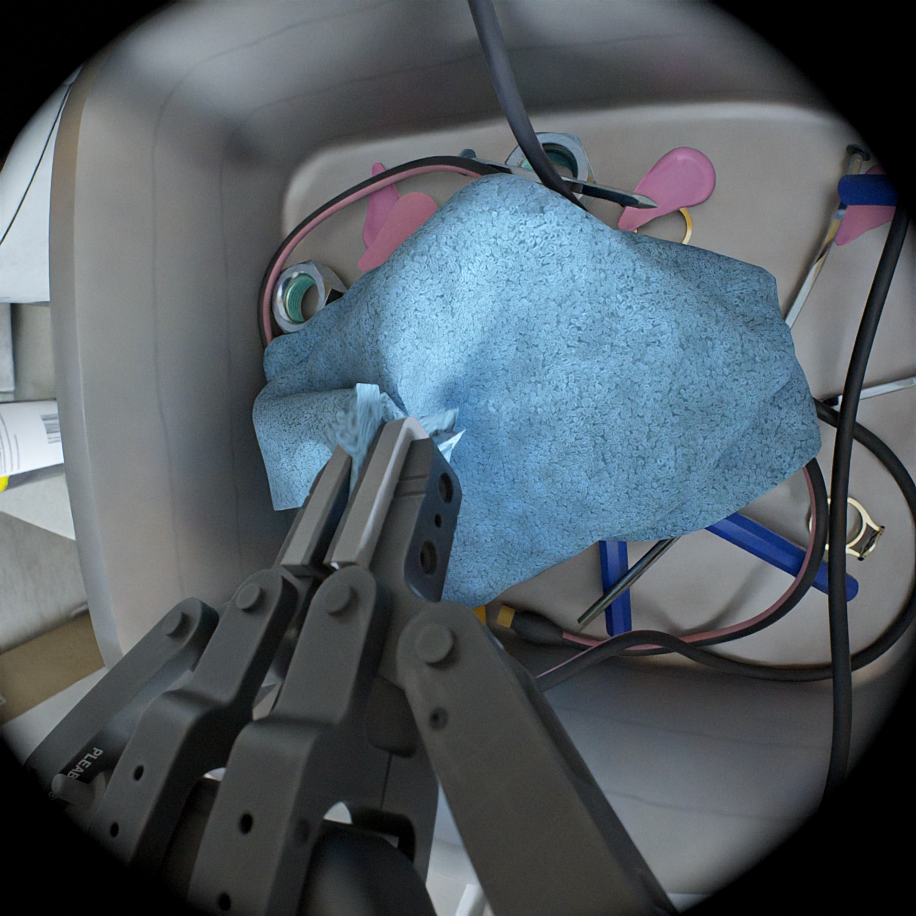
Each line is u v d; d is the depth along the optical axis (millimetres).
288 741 50
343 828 52
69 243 126
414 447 94
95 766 72
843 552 126
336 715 55
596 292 119
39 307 421
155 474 161
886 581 146
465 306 125
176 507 171
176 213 156
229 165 172
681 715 153
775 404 130
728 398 118
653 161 152
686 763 133
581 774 55
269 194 194
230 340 186
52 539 1797
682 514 136
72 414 138
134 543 156
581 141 159
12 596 1630
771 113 134
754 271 127
